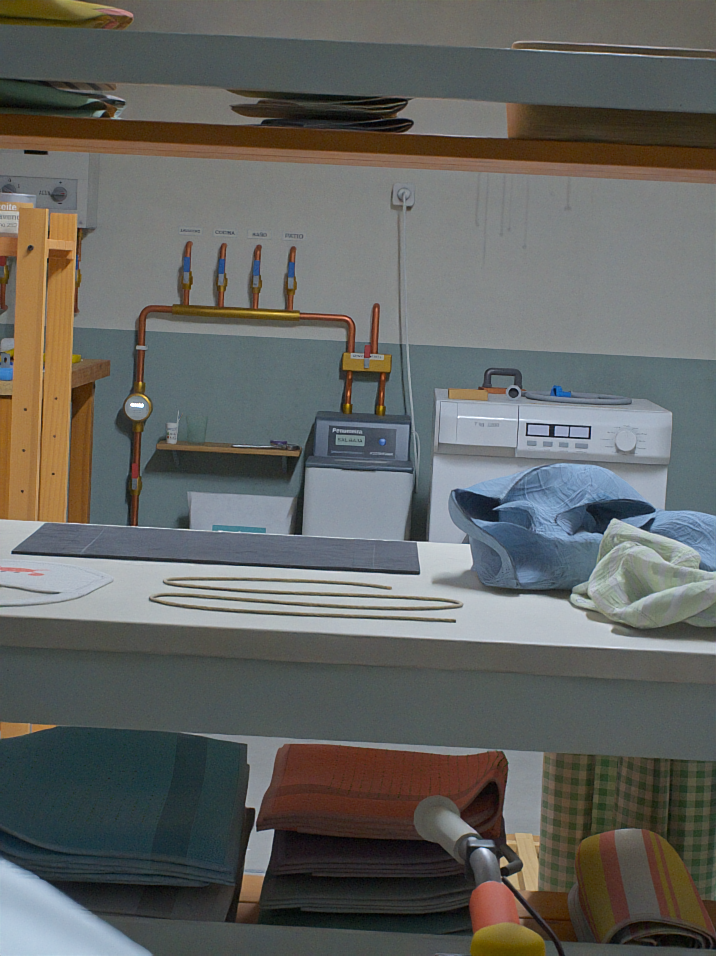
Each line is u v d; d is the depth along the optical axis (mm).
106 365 5782
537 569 2092
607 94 1761
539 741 1825
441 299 6320
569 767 2402
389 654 1800
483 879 1632
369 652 1801
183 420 6374
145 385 6328
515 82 1762
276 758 2261
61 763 2229
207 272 6329
